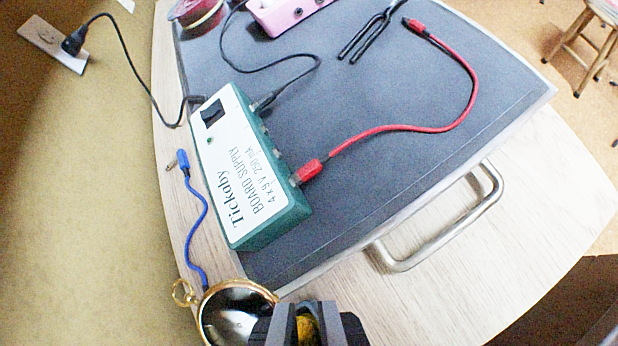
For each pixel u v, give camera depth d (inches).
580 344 4.03
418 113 7.34
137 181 10.68
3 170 3.82
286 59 9.84
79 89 8.69
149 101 15.40
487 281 6.38
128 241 8.28
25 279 3.44
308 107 8.64
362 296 7.42
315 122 8.34
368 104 7.96
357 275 7.69
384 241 7.78
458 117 6.91
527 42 38.57
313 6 9.93
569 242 5.72
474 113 6.78
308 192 7.62
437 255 7.13
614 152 26.97
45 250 4.50
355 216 6.97
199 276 9.42
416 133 7.17
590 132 29.75
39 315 3.35
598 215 5.50
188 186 10.61
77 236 5.98
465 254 6.86
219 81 10.84
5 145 4.06
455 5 46.77
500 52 7.08
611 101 28.98
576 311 5.74
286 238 7.37
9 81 4.51
